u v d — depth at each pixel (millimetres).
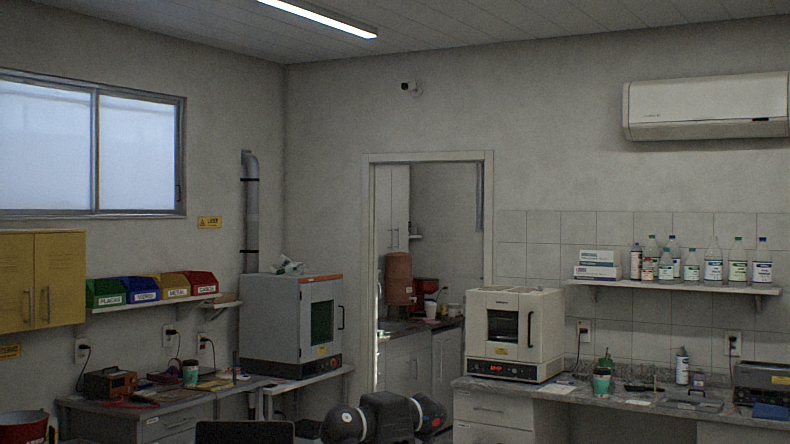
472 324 4282
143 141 4482
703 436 3620
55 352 3958
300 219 5416
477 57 4760
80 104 4154
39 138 3952
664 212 4238
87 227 4109
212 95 4877
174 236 4628
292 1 3691
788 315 3940
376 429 2312
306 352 4756
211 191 4883
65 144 4081
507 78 4668
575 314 4472
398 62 5027
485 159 4730
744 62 4036
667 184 4229
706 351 4131
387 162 5074
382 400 2328
